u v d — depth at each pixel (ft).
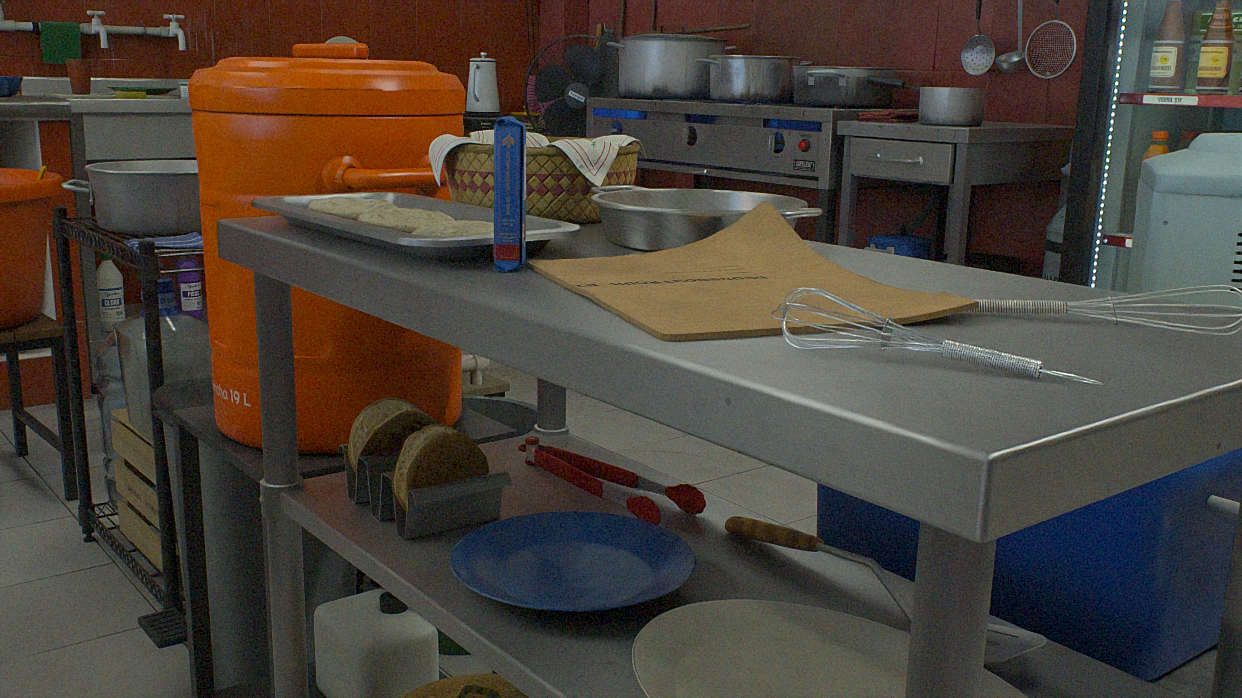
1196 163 5.481
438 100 4.586
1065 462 1.684
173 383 6.292
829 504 4.450
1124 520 3.492
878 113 10.618
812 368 2.014
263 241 3.506
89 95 11.811
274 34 14.317
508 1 16.227
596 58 14.106
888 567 4.265
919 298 2.523
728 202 3.750
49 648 6.797
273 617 4.072
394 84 4.414
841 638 2.917
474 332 2.593
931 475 1.645
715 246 3.127
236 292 4.567
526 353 2.435
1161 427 1.846
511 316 2.463
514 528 3.521
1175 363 2.112
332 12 14.712
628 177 3.969
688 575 3.175
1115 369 2.057
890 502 1.711
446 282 2.755
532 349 2.415
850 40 12.792
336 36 14.805
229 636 5.982
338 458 4.639
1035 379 1.974
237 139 4.389
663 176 15.549
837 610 3.148
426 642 5.243
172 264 14.103
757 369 1.998
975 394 1.870
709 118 14.455
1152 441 1.836
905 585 3.314
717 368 1.999
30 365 11.459
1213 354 2.190
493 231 3.200
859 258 3.275
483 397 7.352
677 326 2.261
